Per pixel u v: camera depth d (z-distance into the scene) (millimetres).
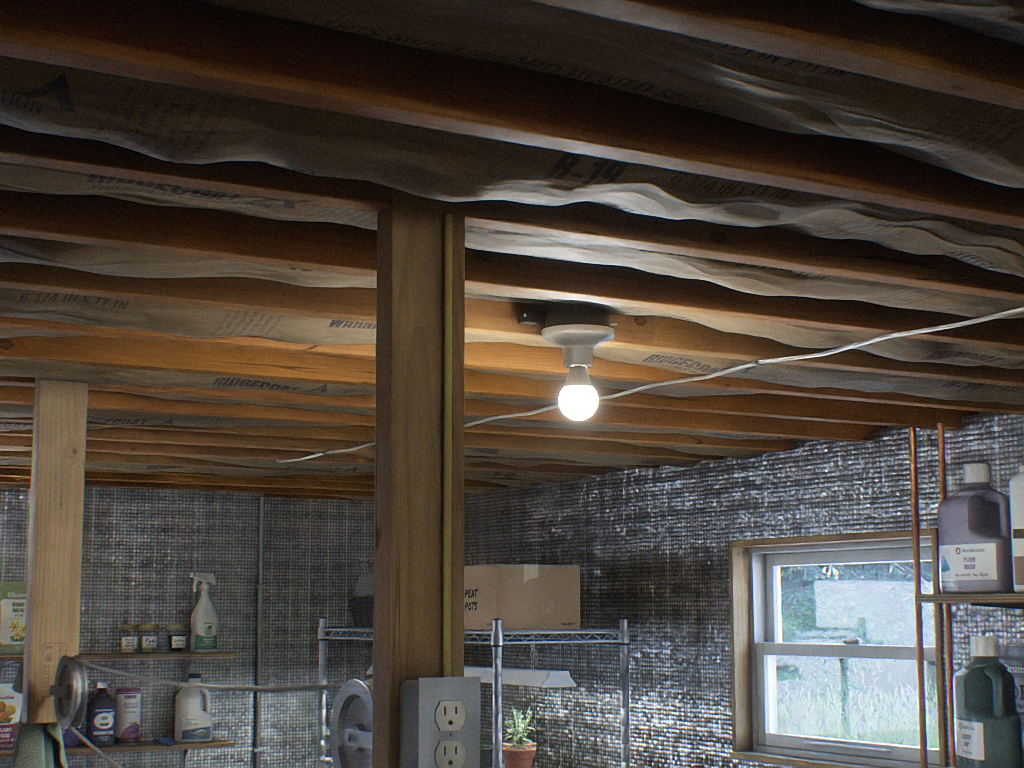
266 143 1460
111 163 1543
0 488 5456
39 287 2116
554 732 5246
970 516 3410
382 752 1626
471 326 2435
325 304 2314
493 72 1416
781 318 2356
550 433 3929
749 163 1555
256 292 2261
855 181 1624
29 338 2698
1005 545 3355
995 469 3698
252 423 3692
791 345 2665
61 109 1367
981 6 1148
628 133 1484
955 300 2311
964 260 2053
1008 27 1205
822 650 4243
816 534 4216
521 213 1777
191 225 1900
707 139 1532
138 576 5750
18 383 2996
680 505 4735
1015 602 3420
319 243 1983
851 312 2425
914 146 1525
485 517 5736
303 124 1435
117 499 5743
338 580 6144
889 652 4030
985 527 3422
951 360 2783
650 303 2239
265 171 1625
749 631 4499
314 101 1341
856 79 1372
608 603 5027
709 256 1939
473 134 1435
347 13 1240
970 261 2030
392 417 1664
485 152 1507
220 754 5823
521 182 1574
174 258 2007
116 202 1857
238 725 5870
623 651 4673
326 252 1987
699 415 3787
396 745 1622
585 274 2183
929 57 1263
